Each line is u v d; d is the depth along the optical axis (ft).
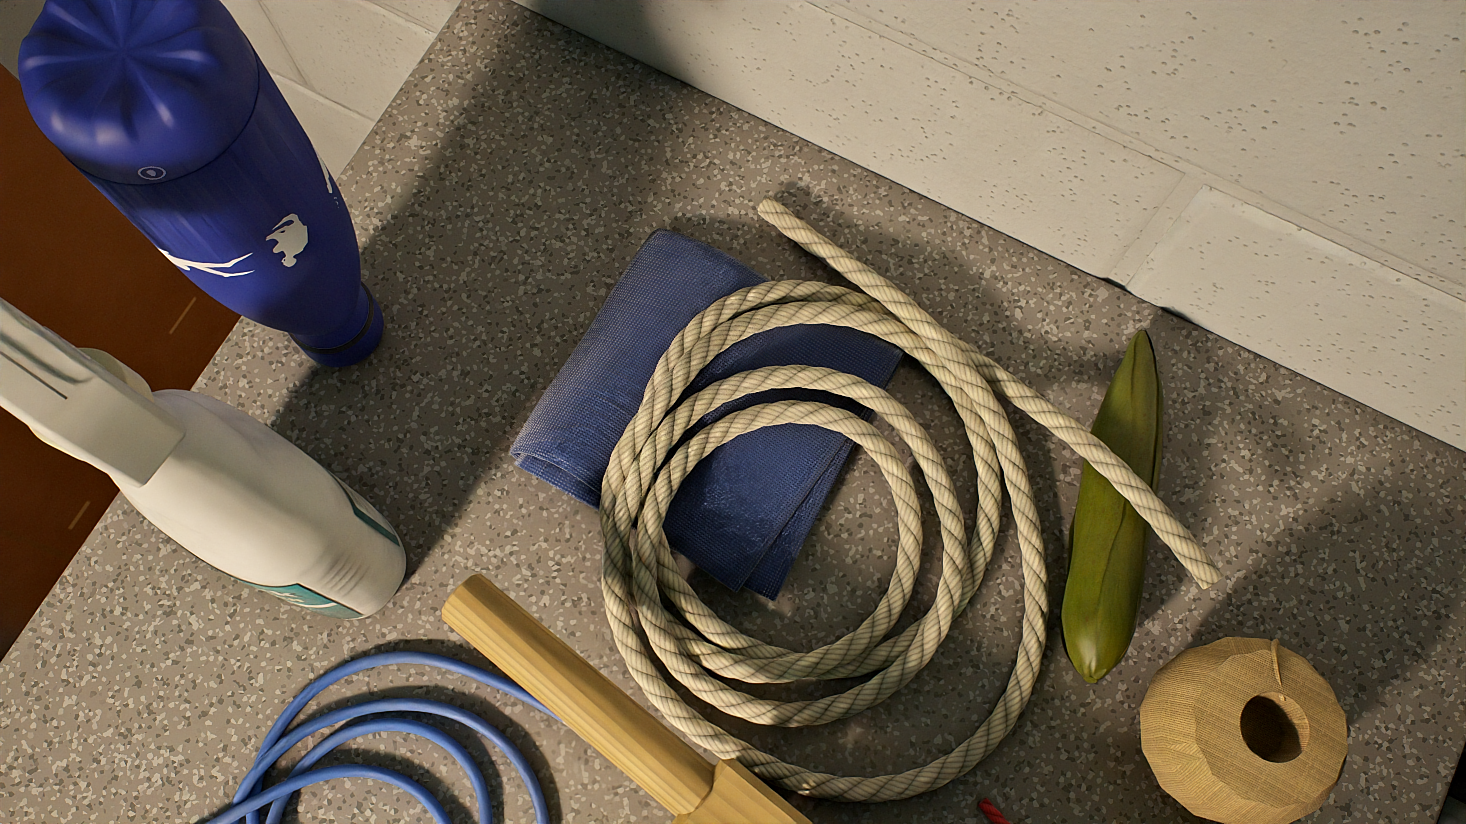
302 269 1.617
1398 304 1.755
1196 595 1.945
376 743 1.894
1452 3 1.267
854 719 1.896
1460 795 2.949
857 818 1.855
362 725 1.883
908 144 2.034
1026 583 1.932
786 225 2.101
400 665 1.928
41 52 1.267
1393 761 1.870
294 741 1.867
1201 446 2.015
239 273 1.554
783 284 2.016
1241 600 1.942
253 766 1.852
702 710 1.903
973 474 2.006
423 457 2.024
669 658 1.867
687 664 1.871
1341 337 1.899
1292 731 1.698
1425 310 1.736
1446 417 1.949
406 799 1.870
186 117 1.267
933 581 1.956
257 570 1.577
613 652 1.930
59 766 1.890
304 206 1.536
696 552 1.923
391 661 1.912
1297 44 1.421
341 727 1.902
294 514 1.562
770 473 1.959
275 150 1.422
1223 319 2.023
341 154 3.664
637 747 1.654
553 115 2.204
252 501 1.510
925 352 2.020
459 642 1.937
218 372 2.071
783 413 1.943
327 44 2.937
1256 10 1.406
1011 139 1.876
